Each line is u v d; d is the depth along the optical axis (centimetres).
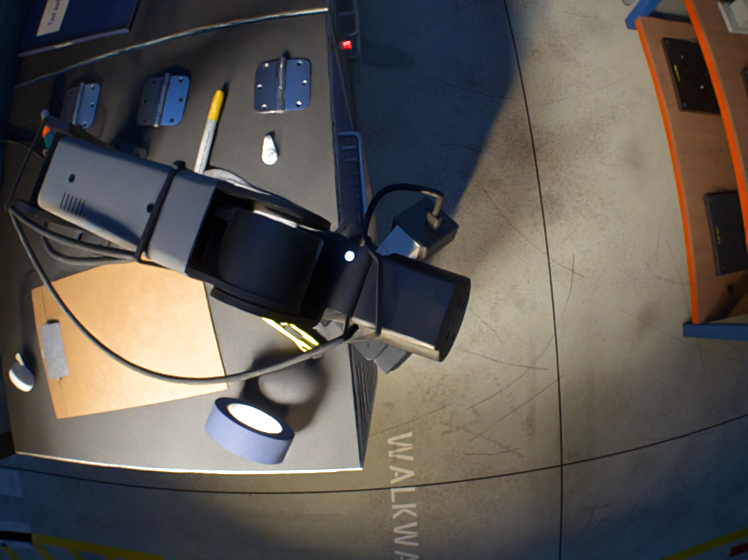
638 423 167.3
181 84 74.2
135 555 162.3
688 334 165.7
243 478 166.0
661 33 167.1
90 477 165.2
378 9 180.7
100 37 75.2
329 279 32.2
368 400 99.8
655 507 164.1
